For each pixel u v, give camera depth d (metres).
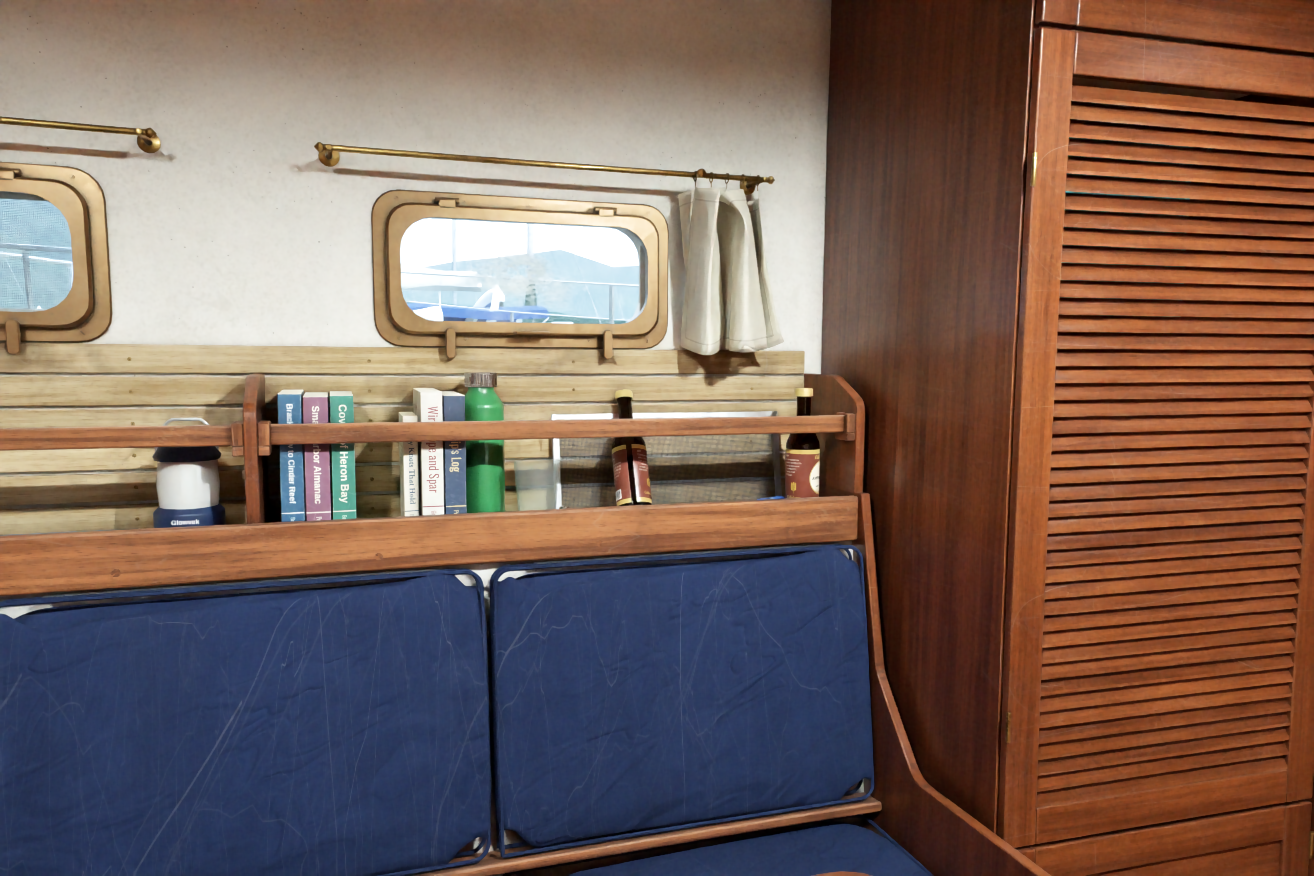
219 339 1.562
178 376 1.548
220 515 1.477
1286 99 1.617
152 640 1.325
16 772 1.275
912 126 1.592
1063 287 1.372
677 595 1.567
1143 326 1.420
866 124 1.727
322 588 1.422
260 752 1.364
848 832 1.633
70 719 1.292
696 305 1.722
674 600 1.564
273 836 1.364
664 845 1.539
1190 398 1.473
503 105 1.666
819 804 1.637
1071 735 1.451
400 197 1.622
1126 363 1.414
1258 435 1.514
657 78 1.748
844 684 1.660
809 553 1.654
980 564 1.451
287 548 1.408
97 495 1.522
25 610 1.328
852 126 1.773
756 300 1.739
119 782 1.307
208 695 1.345
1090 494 1.418
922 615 1.599
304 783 1.379
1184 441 1.465
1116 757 1.485
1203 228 1.434
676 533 1.601
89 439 1.347
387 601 1.424
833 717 1.650
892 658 1.690
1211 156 1.431
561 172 1.709
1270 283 1.484
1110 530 1.448
